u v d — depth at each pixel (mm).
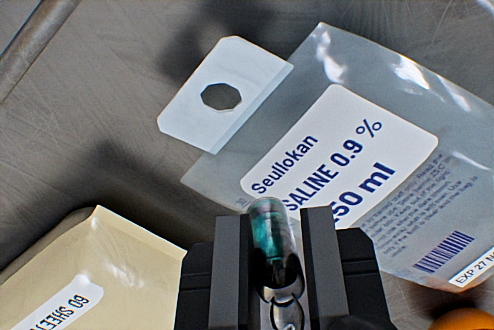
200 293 151
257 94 312
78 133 341
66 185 362
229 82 306
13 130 336
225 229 162
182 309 148
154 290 360
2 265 398
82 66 316
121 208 377
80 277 341
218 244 157
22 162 350
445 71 337
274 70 304
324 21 312
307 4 306
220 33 312
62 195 367
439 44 326
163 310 363
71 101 328
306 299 445
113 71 319
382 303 143
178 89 329
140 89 327
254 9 305
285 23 311
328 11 309
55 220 378
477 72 339
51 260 351
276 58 302
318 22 313
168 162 359
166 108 314
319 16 311
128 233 356
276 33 314
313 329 137
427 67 334
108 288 346
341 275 144
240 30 312
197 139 325
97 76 320
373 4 309
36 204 369
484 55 333
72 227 350
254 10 306
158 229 390
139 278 355
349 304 144
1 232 380
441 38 324
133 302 355
